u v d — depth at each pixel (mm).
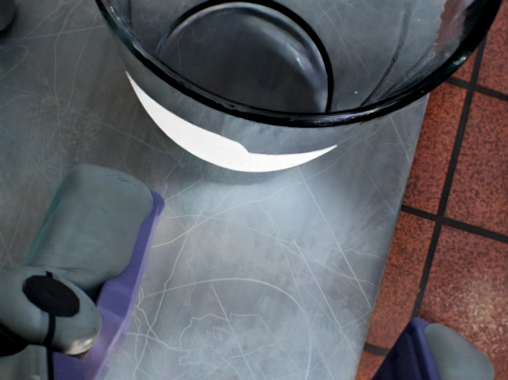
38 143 362
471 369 150
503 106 1325
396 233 1290
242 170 311
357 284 364
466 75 1327
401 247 1287
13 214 358
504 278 1292
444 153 1309
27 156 361
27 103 364
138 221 141
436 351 151
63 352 112
